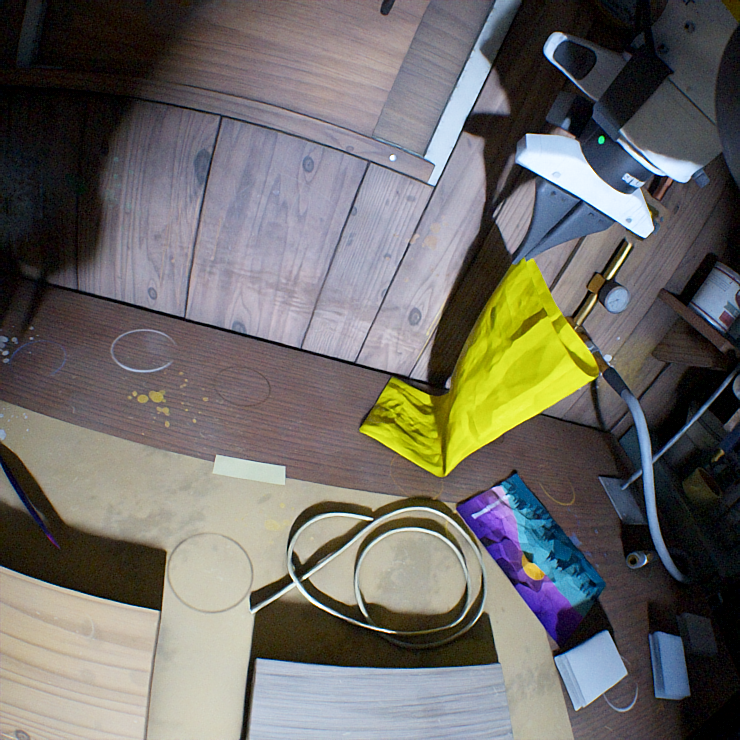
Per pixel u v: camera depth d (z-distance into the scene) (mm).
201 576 265
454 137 393
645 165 175
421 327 562
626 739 222
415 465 461
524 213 455
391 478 430
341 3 279
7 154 331
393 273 505
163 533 279
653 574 438
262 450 393
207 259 471
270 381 484
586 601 367
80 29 247
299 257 481
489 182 429
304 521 345
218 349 493
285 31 295
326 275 505
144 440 341
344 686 220
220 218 438
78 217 407
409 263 496
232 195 421
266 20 285
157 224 432
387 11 276
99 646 177
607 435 738
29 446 274
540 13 290
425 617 304
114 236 433
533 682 271
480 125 383
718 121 83
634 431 736
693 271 511
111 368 391
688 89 117
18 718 110
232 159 393
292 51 310
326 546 332
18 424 283
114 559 243
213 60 306
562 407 699
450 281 516
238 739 176
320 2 277
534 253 311
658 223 447
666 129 141
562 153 209
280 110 340
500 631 311
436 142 396
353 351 583
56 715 126
